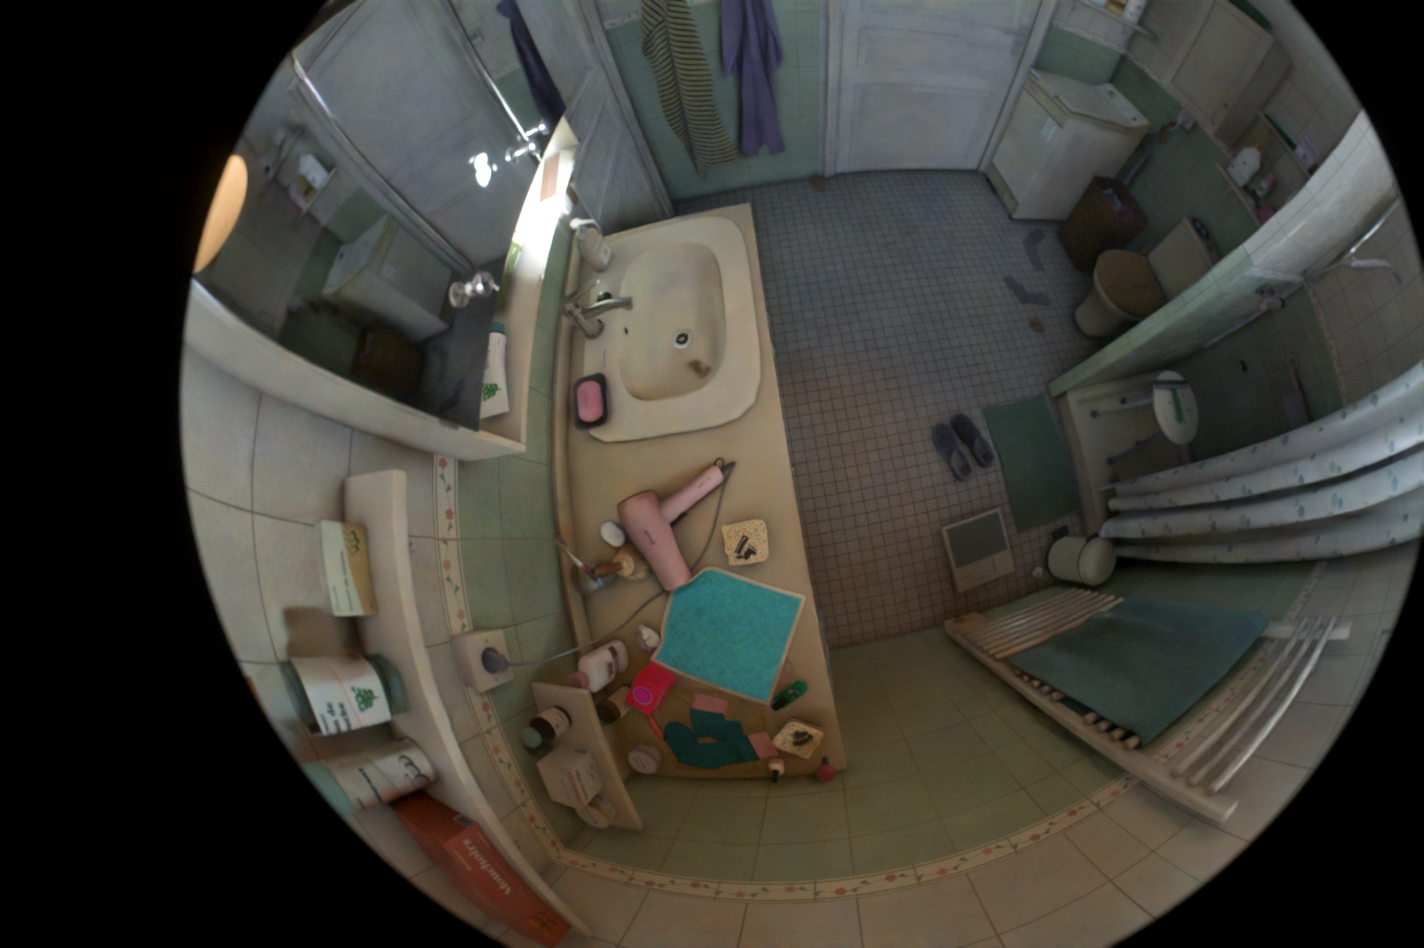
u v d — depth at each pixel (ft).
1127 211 4.609
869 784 1.577
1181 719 0.926
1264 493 1.901
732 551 2.097
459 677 0.910
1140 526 3.519
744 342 2.575
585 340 2.614
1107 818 0.585
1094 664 1.798
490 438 1.220
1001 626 3.265
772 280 5.958
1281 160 1.427
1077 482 4.912
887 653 3.876
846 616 4.524
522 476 1.893
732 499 2.322
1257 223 2.212
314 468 0.516
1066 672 1.843
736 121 5.133
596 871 0.614
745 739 1.831
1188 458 4.622
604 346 2.591
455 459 1.357
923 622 4.467
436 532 1.121
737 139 5.501
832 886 0.713
